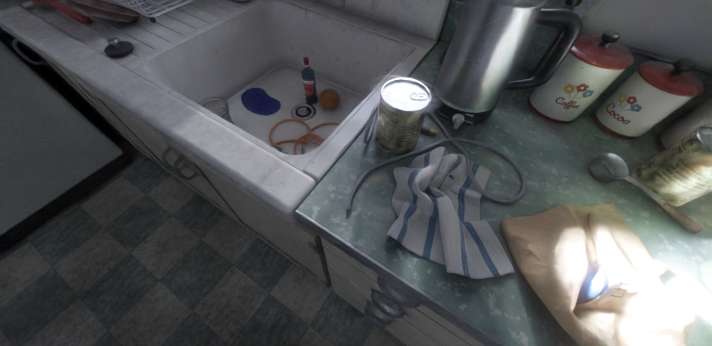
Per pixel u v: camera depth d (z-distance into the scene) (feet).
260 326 3.579
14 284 3.787
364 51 2.543
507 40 1.305
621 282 1.051
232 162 1.488
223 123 1.679
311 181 1.439
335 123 2.648
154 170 4.993
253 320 3.618
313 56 2.950
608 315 1.065
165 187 4.787
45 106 3.604
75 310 3.622
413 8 2.228
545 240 1.190
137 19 2.379
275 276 3.958
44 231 4.248
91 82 1.878
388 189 1.439
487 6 1.245
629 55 1.463
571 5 1.509
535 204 1.412
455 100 1.629
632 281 1.049
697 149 1.239
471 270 1.158
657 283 1.136
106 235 4.241
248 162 1.491
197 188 4.063
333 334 3.551
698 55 1.612
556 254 1.126
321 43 2.767
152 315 3.616
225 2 2.709
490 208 1.390
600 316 1.046
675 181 1.338
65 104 3.772
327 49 2.776
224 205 3.485
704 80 1.630
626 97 1.588
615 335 1.018
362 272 1.877
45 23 2.292
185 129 1.622
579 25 1.271
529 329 1.072
